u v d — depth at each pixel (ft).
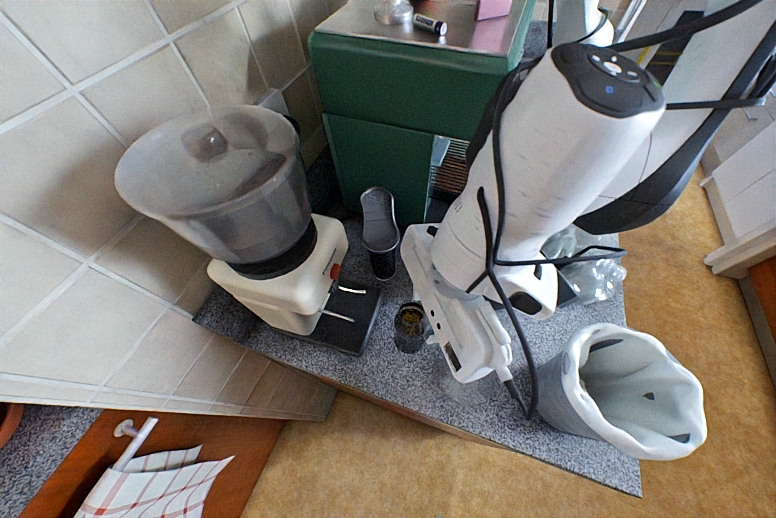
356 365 1.391
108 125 0.759
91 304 0.833
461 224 0.725
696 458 3.445
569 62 0.473
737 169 5.157
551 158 0.507
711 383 3.897
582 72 0.459
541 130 0.498
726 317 4.406
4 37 0.563
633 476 1.144
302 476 3.398
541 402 1.187
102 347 0.895
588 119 0.458
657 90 0.475
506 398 1.304
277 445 3.571
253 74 1.147
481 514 3.191
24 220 0.658
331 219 1.045
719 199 5.530
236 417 2.572
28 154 0.636
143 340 1.019
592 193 0.551
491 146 0.598
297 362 1.403
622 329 0.985
